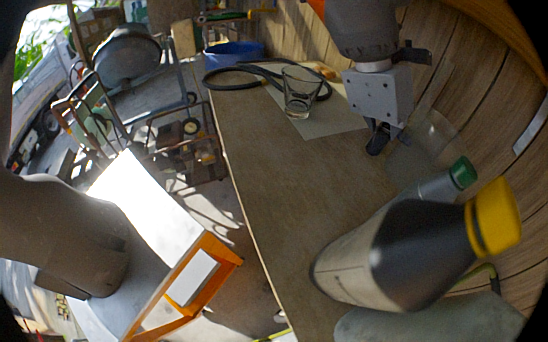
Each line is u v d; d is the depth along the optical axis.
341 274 0.104
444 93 0.227
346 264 0.100
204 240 0.304
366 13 0.108
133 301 0.184
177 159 1.044
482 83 0.114
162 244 0.257
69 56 1.351
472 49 0.096
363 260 0.081
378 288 0.067
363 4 0.099
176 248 0.257
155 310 0.693
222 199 1.187
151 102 1.911
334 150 0.310
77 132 0.548
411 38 0.234
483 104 0.133
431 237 0.051
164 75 2.472
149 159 1.345
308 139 0.320
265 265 0.194
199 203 1.155
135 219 0.274
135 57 0.745
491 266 0.111
